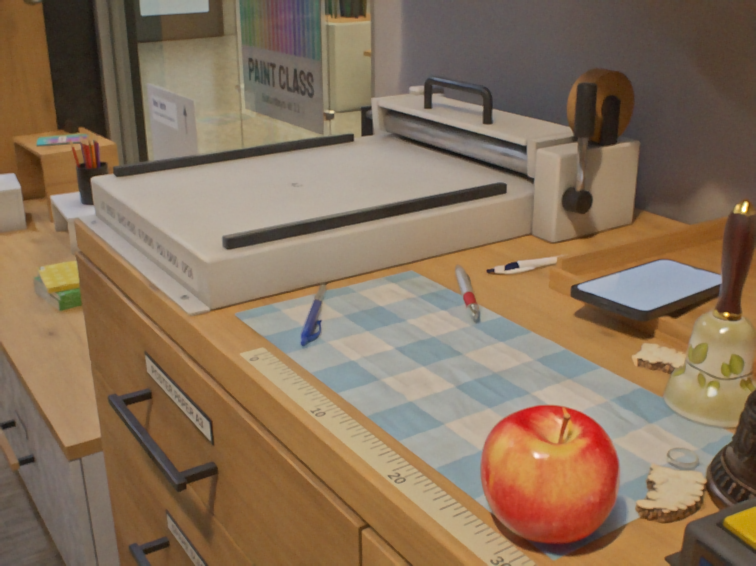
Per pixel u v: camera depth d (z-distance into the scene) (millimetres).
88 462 1471
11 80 2805
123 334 972
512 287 864
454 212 936
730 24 947
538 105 1222
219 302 814
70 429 1491
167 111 2084
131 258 935
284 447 672
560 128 1049
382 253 900
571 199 951
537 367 704
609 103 962
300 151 1181
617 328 774
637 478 560
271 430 683
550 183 962
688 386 626
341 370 702
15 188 2456
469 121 1088
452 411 641
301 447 642
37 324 1893
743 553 431
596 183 987
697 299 786
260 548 747
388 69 1505
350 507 601
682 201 1052
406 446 598
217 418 768
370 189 1006
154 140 2201
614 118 973
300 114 1700
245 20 1813
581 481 465
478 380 684
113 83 2939
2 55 2767
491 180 1039
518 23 1220
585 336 759
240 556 796
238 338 760
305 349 737
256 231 830
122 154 3030
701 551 443
